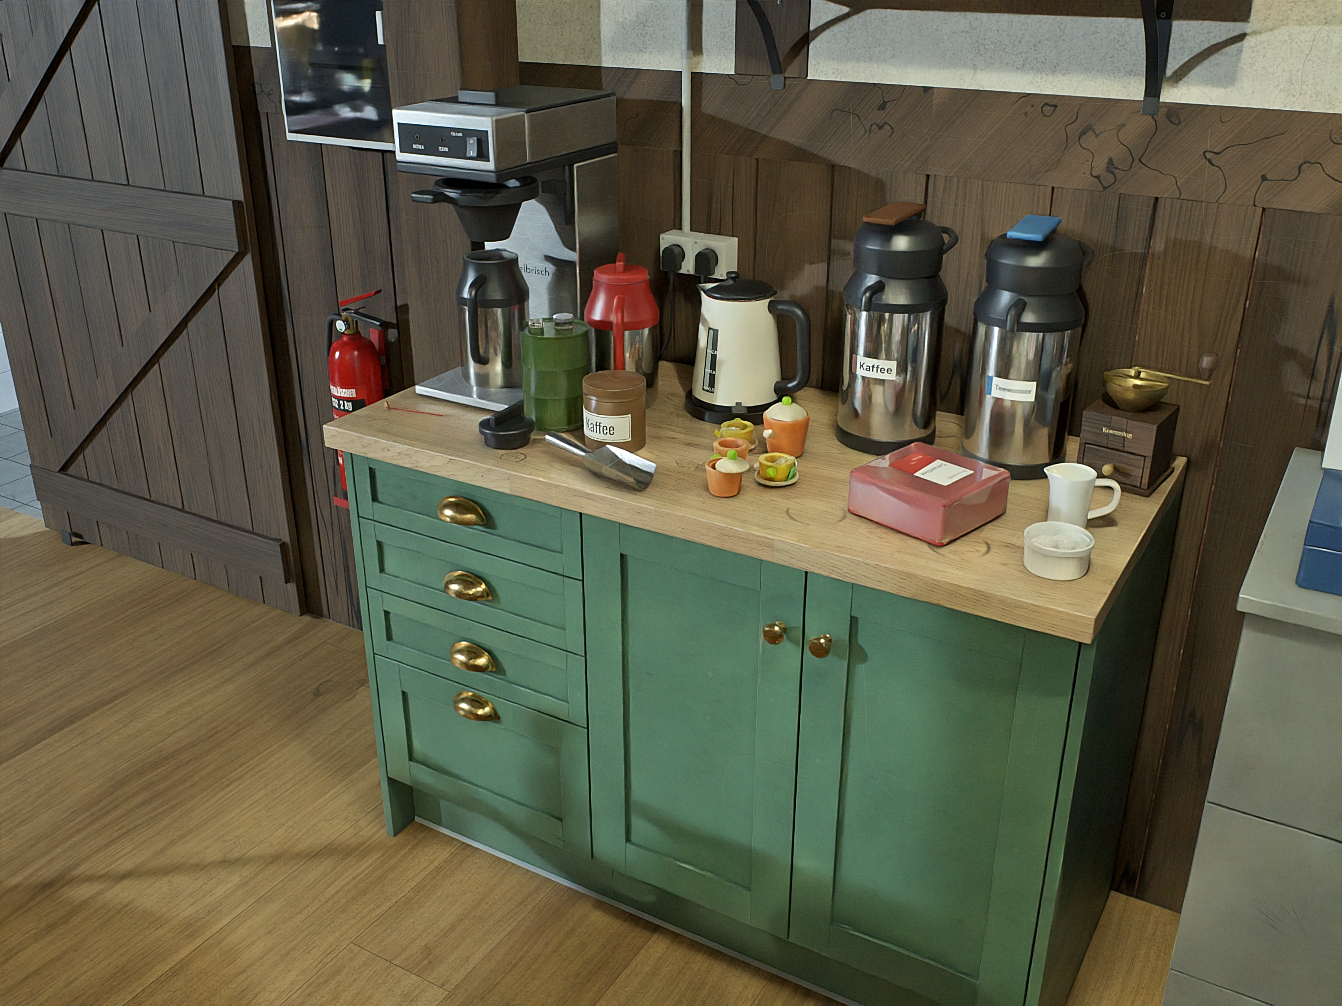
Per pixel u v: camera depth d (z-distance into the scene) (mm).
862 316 1977
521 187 2134
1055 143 1994
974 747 1787
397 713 2421
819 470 1994
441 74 2333
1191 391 2022
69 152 3179
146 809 2654
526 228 2321
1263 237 1889
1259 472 2013
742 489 1928
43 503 3826
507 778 2334
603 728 2146
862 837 1950
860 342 1994
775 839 2034
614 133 2300
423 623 2301
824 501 1888
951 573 1678
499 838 2501
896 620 1770
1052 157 2003
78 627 3342
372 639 2385
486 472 2019
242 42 2803
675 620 1989
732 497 1902
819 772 1938
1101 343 2068
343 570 3273
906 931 1972
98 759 2813
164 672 3141
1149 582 1951
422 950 2289
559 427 2143
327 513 3225
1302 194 1840
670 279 2368
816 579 1815
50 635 3305
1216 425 2021
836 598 1809
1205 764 2236
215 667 3162
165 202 3031
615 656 2072
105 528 3701
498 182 2047
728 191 2318
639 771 2150
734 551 1822
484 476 2025
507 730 2287
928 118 2083
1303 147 1818
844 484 1944
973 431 1973
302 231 2917
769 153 2250
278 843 2556
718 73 2246
